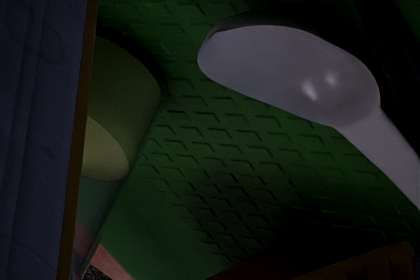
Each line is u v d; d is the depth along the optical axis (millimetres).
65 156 78
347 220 516
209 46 394
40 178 74
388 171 435
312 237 546
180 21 447
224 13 427
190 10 436
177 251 638
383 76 413
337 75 421
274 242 569
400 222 494
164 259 643
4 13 80
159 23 455
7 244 69
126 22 466
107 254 711
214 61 402
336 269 140
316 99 427
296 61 418
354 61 408
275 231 559
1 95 76
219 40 396
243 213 560
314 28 384
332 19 400
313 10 401
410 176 433
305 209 525
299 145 482
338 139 462
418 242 501
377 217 501
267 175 516
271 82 421
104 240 625
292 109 427
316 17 404
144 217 619
